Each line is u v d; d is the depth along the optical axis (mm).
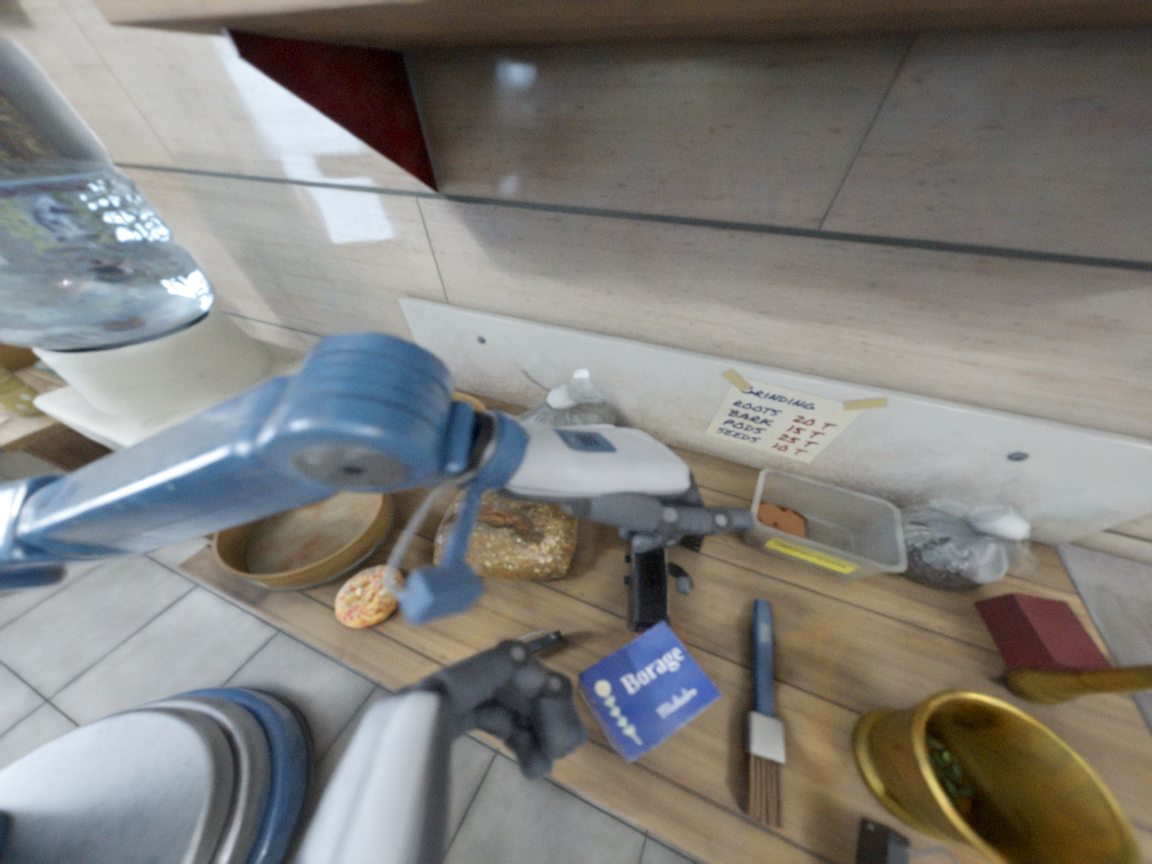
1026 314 329
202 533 259
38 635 1149
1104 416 365
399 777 139
